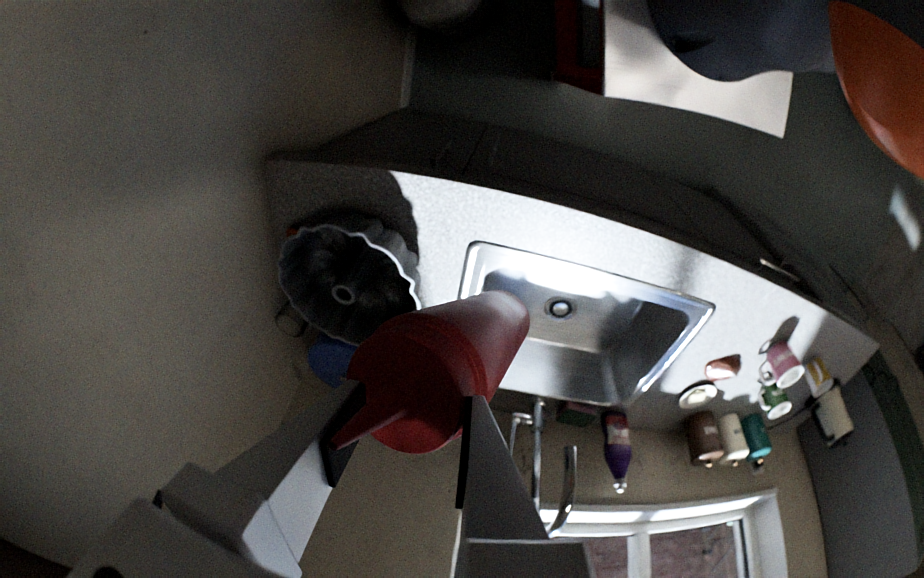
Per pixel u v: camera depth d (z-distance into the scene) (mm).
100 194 170
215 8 205
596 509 656
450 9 619
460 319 123
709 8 184
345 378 663
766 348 569
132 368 256
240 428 532
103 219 184
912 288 885
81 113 106
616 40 325
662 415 793
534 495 614
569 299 779
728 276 471
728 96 327
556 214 463
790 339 536
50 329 124
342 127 714
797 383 640
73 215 139
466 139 804
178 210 305
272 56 367
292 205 508
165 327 318
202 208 352
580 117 1086
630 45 324
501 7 810
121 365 236
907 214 634
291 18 357
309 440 65
